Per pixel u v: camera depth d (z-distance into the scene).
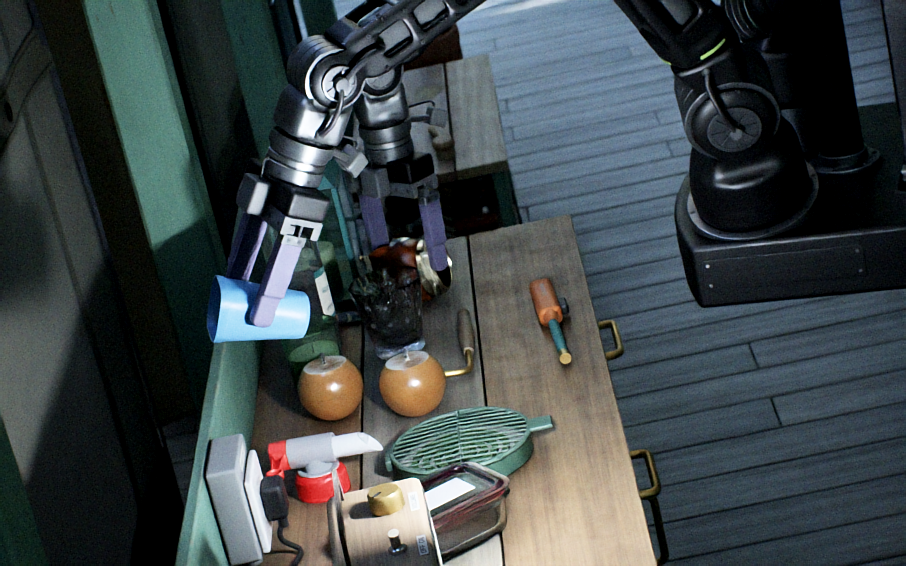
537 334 2.859
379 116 2.925
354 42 2.340
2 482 1.764
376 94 2.915
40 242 3.021
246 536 2.374
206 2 5.314
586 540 2.323
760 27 2.929
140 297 4.836
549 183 6.097
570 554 2.302
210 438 2.448
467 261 3.158
